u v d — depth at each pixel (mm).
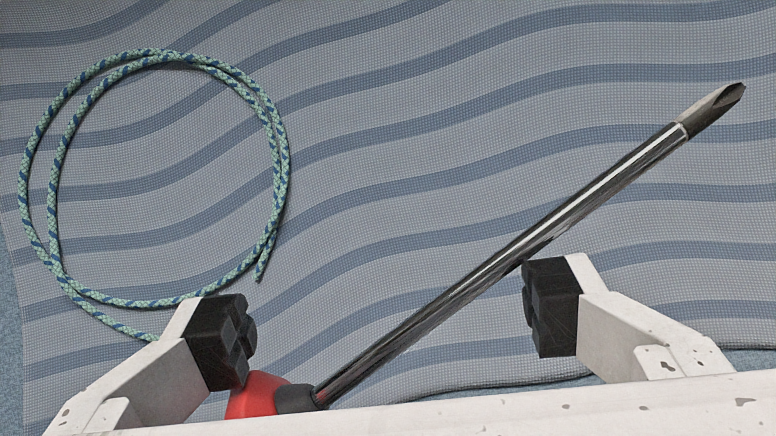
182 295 261
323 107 258
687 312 239
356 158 256
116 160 268
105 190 268
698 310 238
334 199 256
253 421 77
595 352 105
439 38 253
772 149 237
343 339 255
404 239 253
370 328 254
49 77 272
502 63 250
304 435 72
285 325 258
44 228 271
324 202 257
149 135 267
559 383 245
